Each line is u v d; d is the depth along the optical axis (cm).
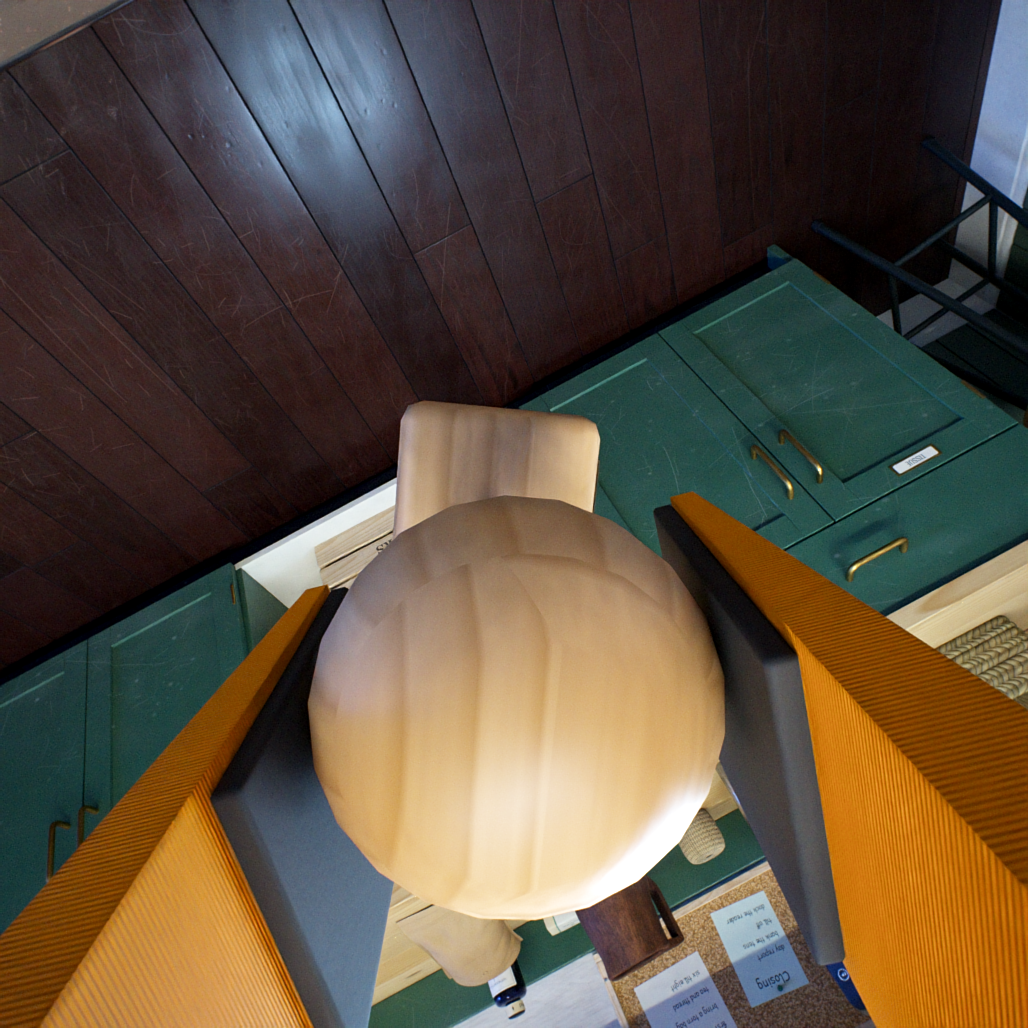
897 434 125.5
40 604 158.4
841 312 144.7
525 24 115.5
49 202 108.1
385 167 122.5
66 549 151.2
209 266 122.9
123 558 158.3
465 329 150.6
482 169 128.9
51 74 98.1
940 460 119.3
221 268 123.9
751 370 144.1
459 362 155.8
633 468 139.0
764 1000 120.1
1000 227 172.4
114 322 123.4
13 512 140.8
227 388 139.7
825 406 133.6
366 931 5.6
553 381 169.2
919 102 153.9
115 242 115.1
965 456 118.4
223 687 5.5
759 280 157.3
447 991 134.7
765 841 5.5
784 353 144.0
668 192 146.2
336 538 161.1
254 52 104.8
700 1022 121.0
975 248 182.8
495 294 147.5
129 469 143.8
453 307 146.0
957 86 154.7
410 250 134.4
